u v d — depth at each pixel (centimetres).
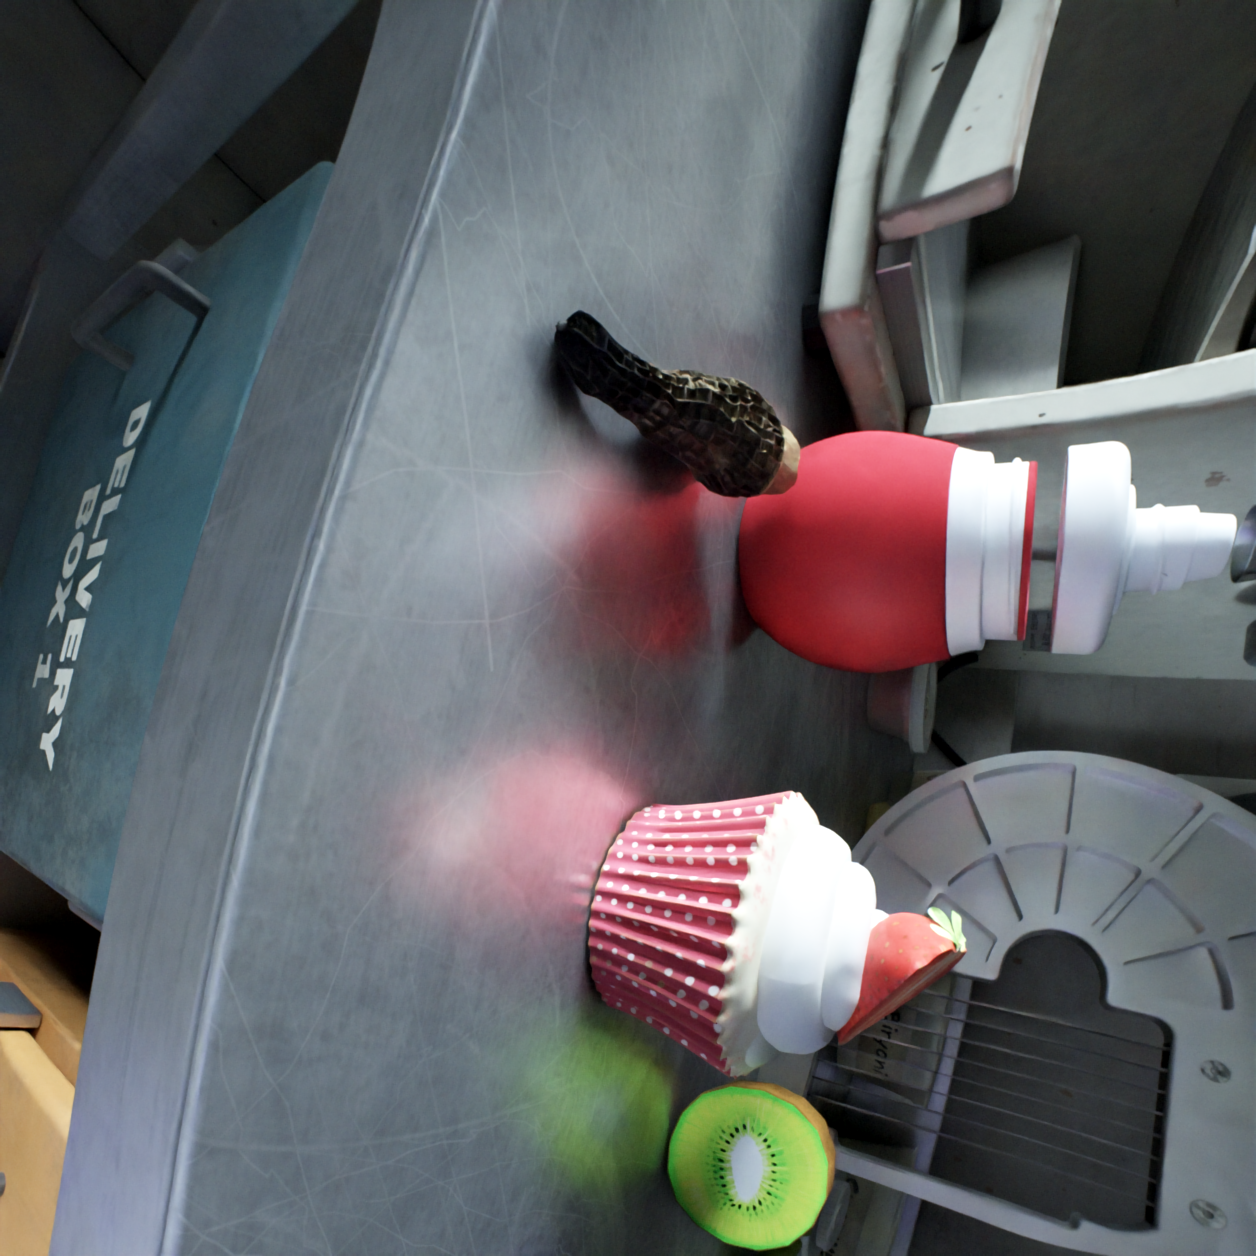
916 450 17.4
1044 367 30.6
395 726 11.2
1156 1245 21.7
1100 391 23.0
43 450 49.5
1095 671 43.4
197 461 30.5
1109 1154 45.5
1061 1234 23.0
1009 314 31.1
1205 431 22.1
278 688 9.5
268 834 9.5
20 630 43.6
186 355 34.5
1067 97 31.0
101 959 11.3
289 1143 10.4
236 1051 9.5
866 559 17.6
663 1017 15.9
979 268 33.5
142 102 39.5
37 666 39.6
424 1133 12.9
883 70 22.1
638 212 14.7
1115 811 27.5
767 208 20.9
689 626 19.0
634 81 14.0
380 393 9.9
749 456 16.1
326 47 93.8
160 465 33.2
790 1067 30.4
